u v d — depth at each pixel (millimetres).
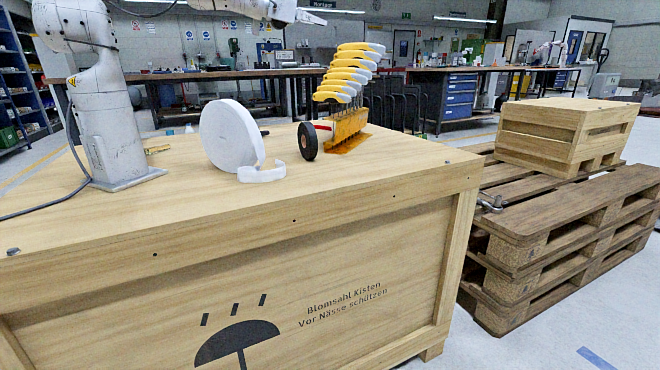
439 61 4094
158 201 490
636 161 2719
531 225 885
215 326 538
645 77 10421
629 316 1058
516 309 965
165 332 496
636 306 1100
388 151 744
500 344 972
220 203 477
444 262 780
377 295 716
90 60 6709
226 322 545
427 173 617
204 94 8017
